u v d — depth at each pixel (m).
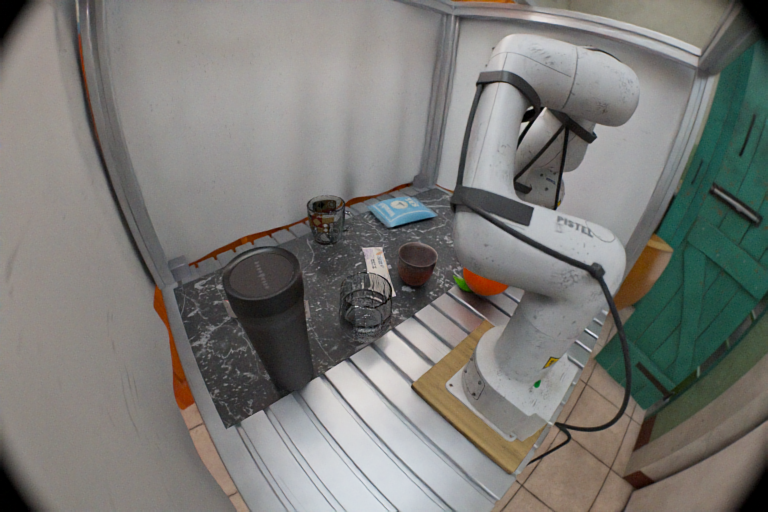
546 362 0.278
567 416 1.054
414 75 0.731
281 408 0.355
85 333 0.159
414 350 0.467
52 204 0.154
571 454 0.905
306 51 0.507
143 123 0.371
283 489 0.266
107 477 0.083
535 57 0.220
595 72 0.205
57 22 0.134
